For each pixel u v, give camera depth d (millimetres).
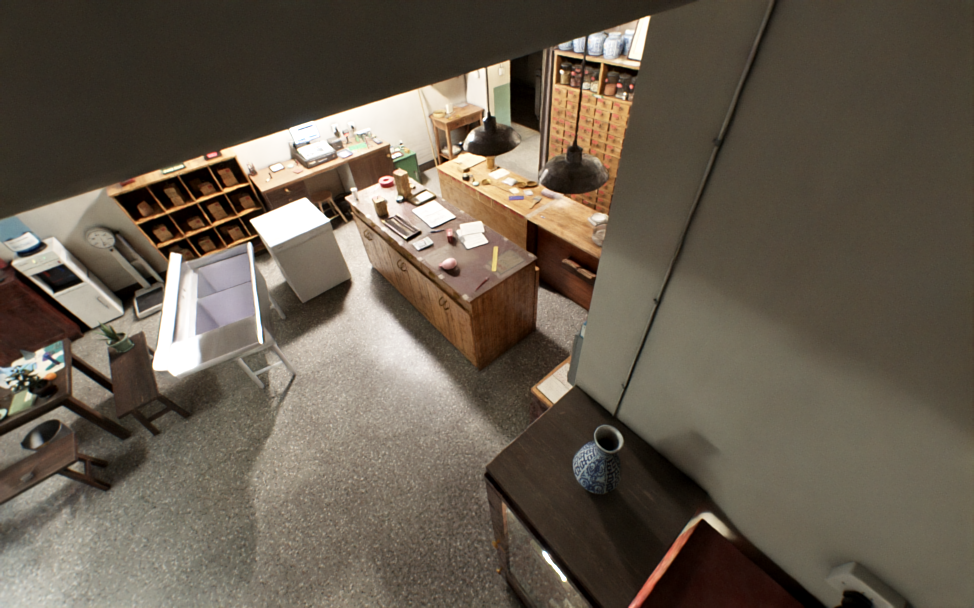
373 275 4511
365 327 3925
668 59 567
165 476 2955
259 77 88
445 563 2426
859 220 488
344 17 92
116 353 3309
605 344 1037
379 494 2751
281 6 84
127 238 4230
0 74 65
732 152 562
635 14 159
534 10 126
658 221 717
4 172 70
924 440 555
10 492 2498
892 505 640
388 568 2428
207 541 2611
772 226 570
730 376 767
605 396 1169
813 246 542
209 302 3190
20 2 62
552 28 135
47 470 2589
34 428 3074
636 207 740
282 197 4544
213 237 4776
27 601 2436
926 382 518
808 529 807
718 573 919
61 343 3063
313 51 92
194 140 86
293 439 3100
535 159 6370
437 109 5906
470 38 117
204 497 2822
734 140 552
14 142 69
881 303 513
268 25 84
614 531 962
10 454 3180
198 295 3195
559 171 1959
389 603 2302
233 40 82
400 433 3073
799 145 497
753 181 560
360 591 2353
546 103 5301
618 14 153
